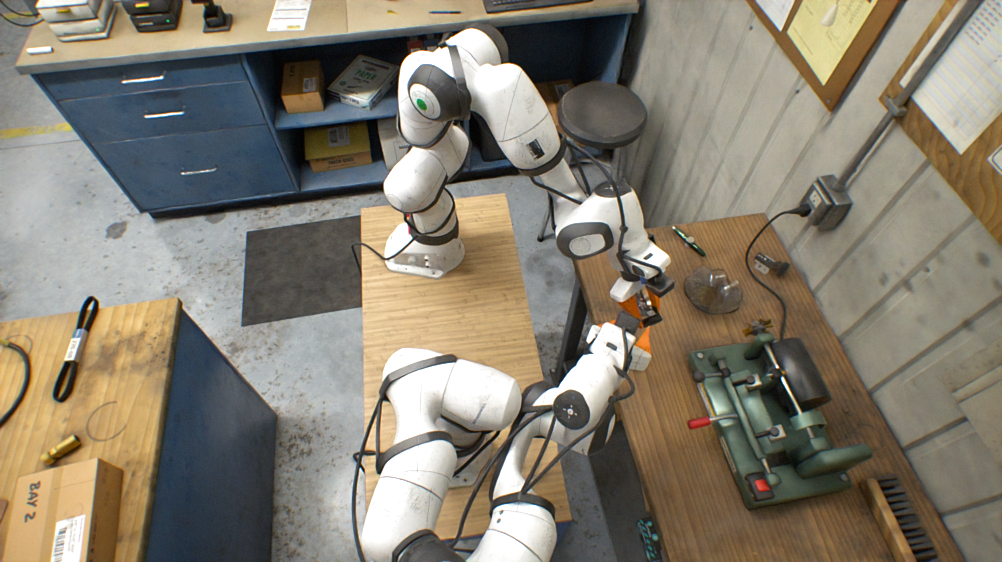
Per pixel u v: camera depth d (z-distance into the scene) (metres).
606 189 1.111
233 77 2.264
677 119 2.300
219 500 1.662
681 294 1.582
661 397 1.414
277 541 2.054
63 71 2.122
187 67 2.196
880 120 1.297
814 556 1.216
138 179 2.597
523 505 0.922
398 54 2.803
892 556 1.217
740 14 1.770
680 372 1.452
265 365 2.438
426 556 0.791
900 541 1.196
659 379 1.441
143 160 2.515
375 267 1.584
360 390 2.376
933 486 1.300
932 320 1.237
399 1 2.292
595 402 0.968
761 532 1.242
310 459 2.217
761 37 1.683
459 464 1.201
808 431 1.232
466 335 1.467
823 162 1.501
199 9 2.254
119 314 1.550
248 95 2.343
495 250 1.618
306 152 2.826
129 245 2.790
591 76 2.930
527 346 1.450
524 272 2.711
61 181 3.024
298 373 2.418
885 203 1.317
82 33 2.104
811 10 1.443
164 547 1.334
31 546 1.138
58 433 1.367
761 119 1.742
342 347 2.487
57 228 2.847
